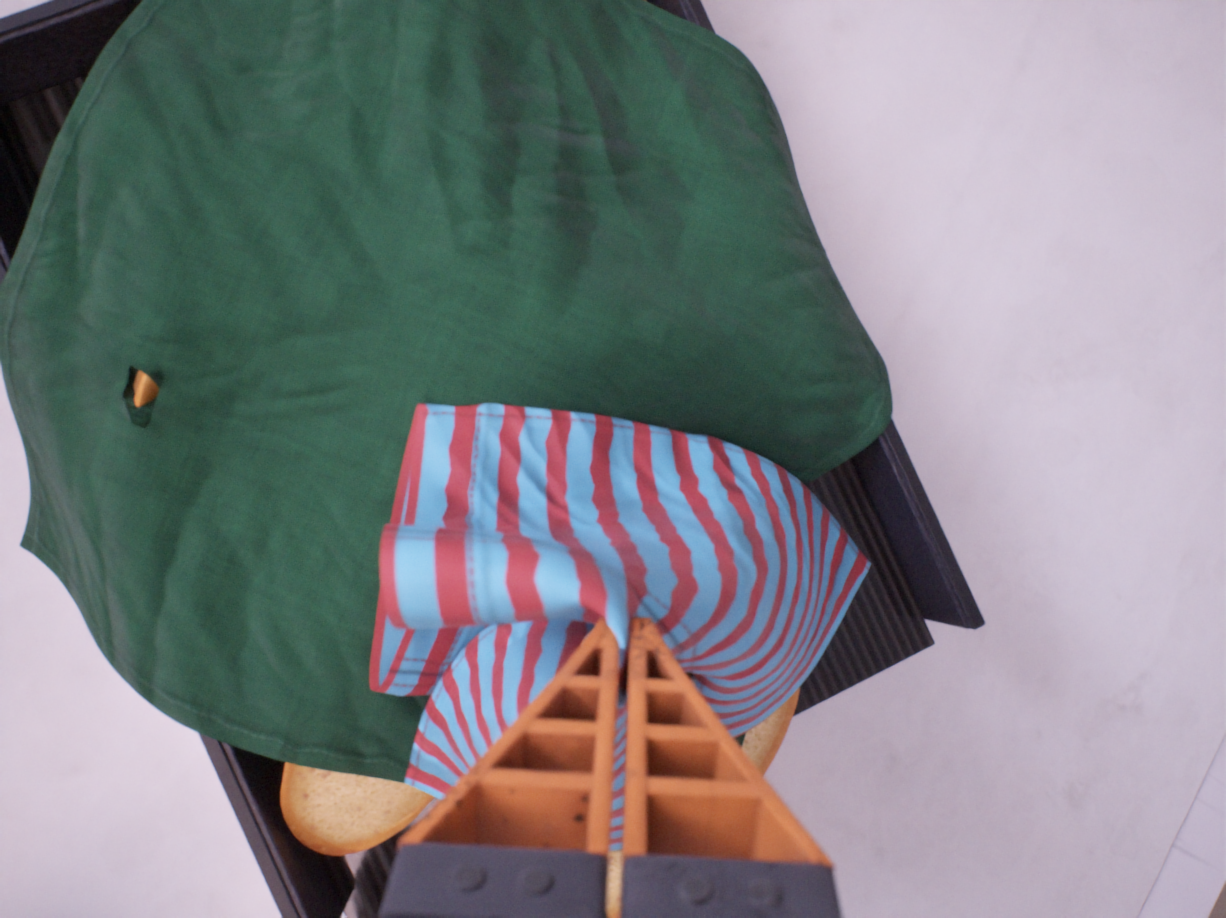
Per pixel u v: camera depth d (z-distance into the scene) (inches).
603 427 12.17
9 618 14.26
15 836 14.08
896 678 15.91
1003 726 16.09
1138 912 16.19
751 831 6.20
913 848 15.77
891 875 15.69
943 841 15.84
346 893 13.75
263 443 12.20
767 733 13.87
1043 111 16.89
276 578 12.21
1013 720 16.12
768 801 6.04
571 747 6.61
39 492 13.80
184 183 11.74
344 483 12.15
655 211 12.86
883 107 16.51
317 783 12.78
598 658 7.58
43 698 14.25
